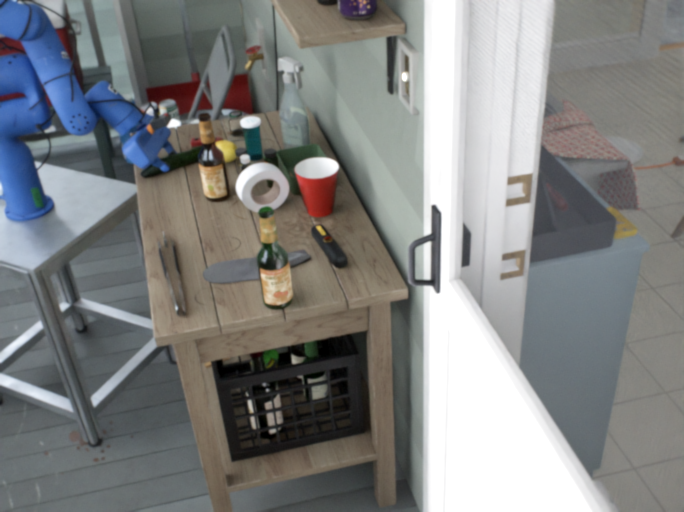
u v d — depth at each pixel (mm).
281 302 1664
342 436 2081
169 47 3814
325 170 1956
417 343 1792
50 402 2359
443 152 1254
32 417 2505
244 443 2089
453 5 1095
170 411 2493
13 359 2556
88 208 2215
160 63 3851
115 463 2339
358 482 2236
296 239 1881
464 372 1400
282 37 2814
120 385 2418
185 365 1727
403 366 1991
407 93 1493
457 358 1424
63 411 2348
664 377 2499
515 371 1186
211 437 1867
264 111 3723
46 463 2353
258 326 1674
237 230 1925
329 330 1779
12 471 2336
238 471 2016
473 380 1359
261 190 2069
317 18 1462
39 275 2020
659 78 4237
